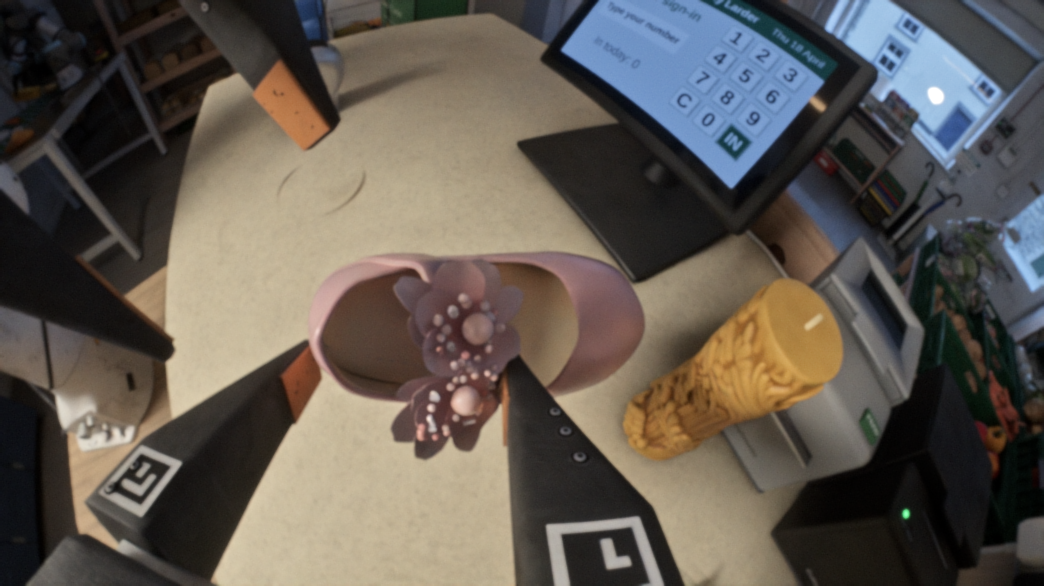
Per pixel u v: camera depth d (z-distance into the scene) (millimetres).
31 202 763
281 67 62
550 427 80
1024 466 332
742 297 333
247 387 76
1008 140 961
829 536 155
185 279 245
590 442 76
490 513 209
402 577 176
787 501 231
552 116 437
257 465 69
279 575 154
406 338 123
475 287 98
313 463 202
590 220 333
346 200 319
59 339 167
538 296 145
